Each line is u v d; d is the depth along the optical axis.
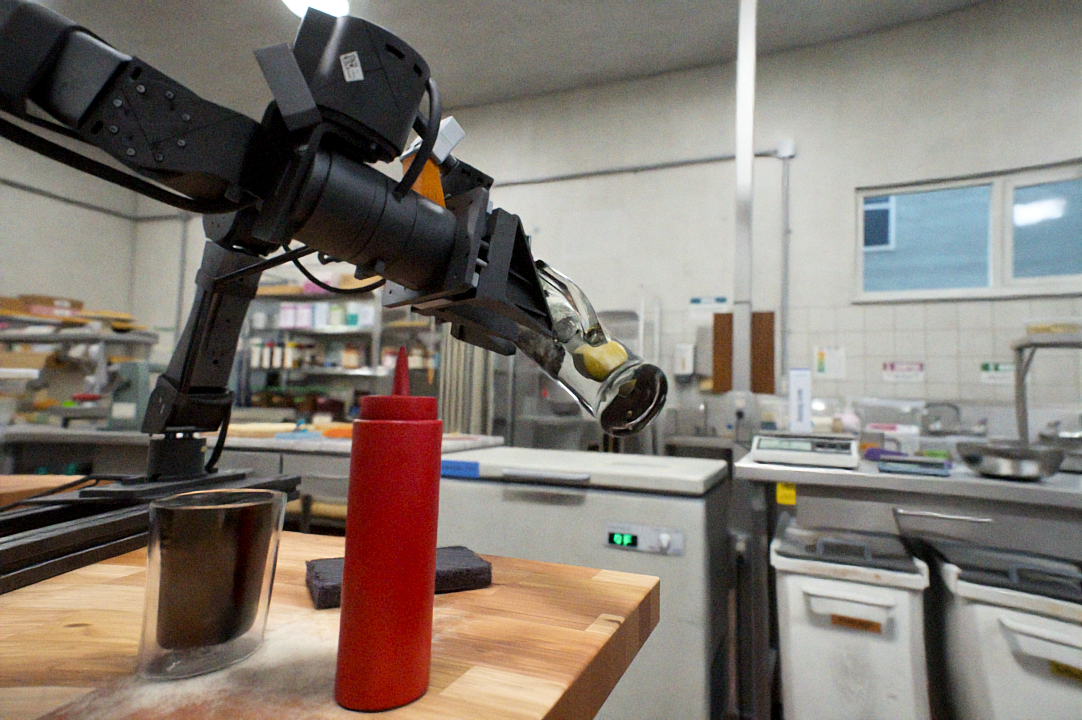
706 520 1.805
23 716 0.395
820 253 3.980
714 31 3.958
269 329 4.980
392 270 0.407
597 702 0.451
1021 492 1.486
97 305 5.967
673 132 4.389
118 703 0.389
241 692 0.386
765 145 4.157
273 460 2.299
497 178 4.870
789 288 4.028
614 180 4.518
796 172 4.073
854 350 3.865
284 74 0.365
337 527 5.116
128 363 2.764
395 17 3.906
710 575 1.863
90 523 0.680
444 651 0.443
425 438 0.380
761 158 4.159
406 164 0.442
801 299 3.997
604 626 0.499
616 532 1.837
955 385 3.667
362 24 0.363
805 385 1.813
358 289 0.773
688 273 4.268
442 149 0.433
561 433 4.507
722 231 4.210
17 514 0.755
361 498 0.371
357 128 0.366
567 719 0.395
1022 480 1.564
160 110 0.365
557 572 0.648
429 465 0.382
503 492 1.984
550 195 4.694
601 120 4.593
